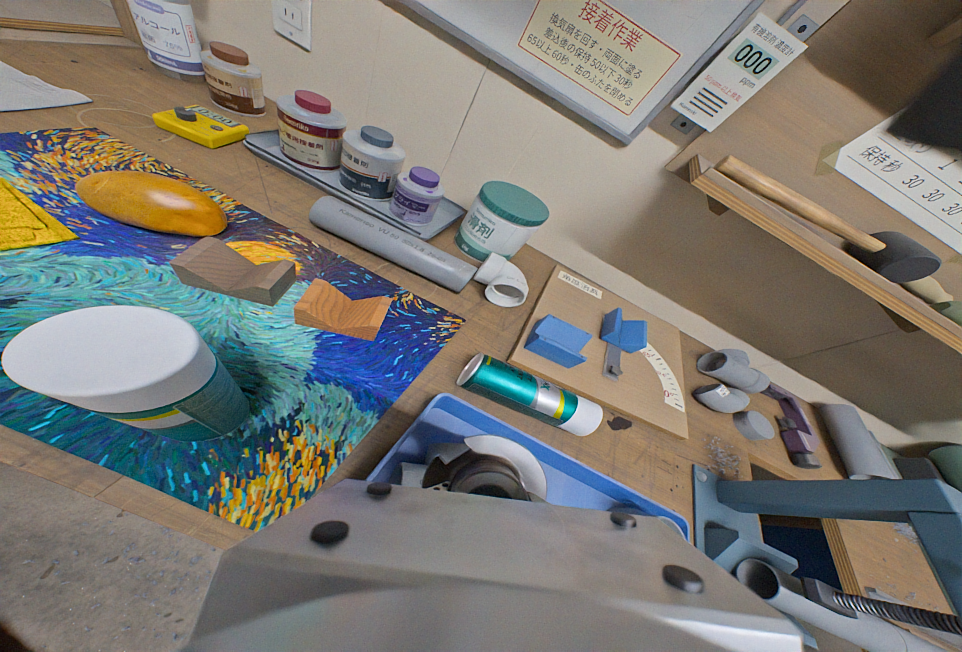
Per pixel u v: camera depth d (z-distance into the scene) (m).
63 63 0.475
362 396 0.353
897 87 0.355
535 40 0.430
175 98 0.528
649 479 0.449
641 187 0.537
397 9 0.461
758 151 0.438
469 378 0.375
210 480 0.262
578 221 0.624
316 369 0.351
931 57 0.332
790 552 1.180
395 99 0.560
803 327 0.639
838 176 0.430
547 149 0.540
